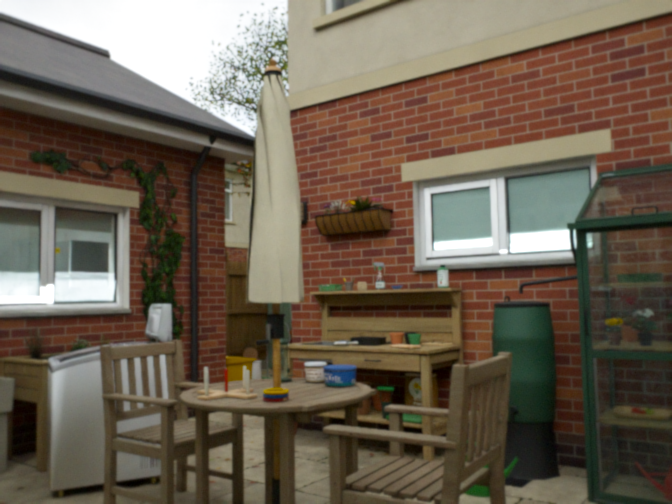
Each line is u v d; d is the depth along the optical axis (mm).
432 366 4311
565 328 4177
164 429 3087
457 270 4670
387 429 4971
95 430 3754
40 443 4251
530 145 4376
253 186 3063
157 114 5467
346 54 5392
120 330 5532
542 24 4367
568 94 4237
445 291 4649
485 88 4602
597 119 4115
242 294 10012
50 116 5074
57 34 7844
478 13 4664
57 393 3673
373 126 5187
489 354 4489
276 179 2967
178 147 6176
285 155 3001
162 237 5966
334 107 5444
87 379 3754
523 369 3896
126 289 5652
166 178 6045
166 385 3969
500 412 2545
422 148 4898
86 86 5205
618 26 4064
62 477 3652
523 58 4438
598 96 4118
